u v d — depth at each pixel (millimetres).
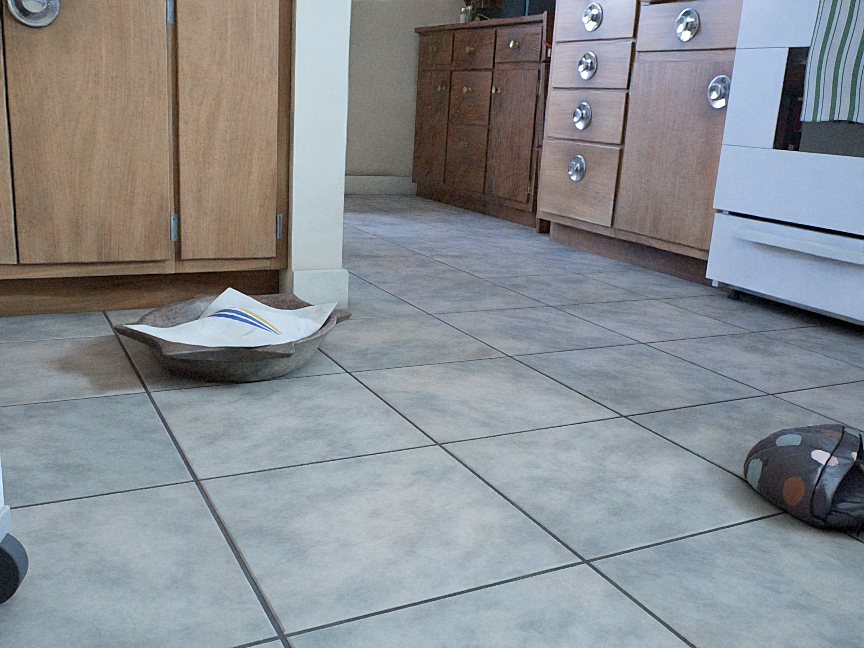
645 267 2735
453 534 960
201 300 1656
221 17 1696
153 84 1668
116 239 1711
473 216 3757
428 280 2341
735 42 2252
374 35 4192
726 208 2240
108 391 1335
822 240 2003
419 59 4246
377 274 2369
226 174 1781
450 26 3899
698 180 2401
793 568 935
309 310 1654
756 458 1132
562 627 800
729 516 1049
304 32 1764
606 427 1321
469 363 1604
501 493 1075
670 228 2512
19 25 1536
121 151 1672
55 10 1552
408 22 4258
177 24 1662
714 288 2484
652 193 2570
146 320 1492
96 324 1700
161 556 876
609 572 902
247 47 1735
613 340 1834
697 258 2533
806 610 855
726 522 1033
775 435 1153
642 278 2565
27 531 908
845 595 887
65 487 1012
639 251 2756
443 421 1301
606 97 2727
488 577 877
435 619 800
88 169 1653
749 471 1135
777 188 2092
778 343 1900
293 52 1778
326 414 1299
